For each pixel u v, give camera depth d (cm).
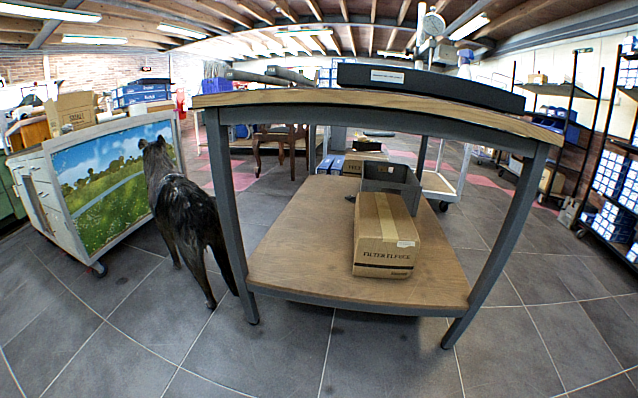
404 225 70.4
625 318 54.2
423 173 205.4
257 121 44.5
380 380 61.4
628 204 80.6
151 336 65.0
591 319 63.5
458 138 39.3
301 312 86.9
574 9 121.6
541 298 85.3
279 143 257.8
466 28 280.1
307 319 83.9
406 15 360.2
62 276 74.9
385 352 71.1
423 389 57.1
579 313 69.6
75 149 62.6
